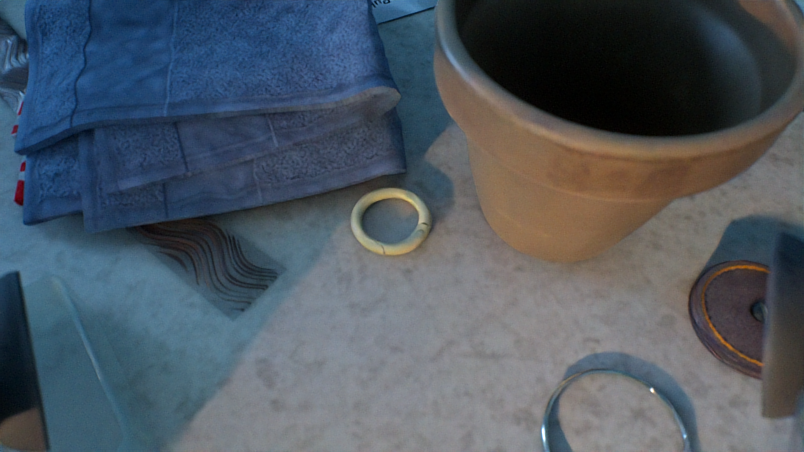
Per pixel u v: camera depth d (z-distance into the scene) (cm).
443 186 26.1
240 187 24.5
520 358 21.4
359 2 27.2
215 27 27.7
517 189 19.0
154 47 26.7
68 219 25.0
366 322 22.2
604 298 22.8
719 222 25.0
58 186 24.3
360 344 21.7
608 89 24.1
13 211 25.3
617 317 22.3
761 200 25.7
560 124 14.7
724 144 14.4
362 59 25.3
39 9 27.5
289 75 25.7
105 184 23.4
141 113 24.4
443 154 27.3
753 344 20.9
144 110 24.5
